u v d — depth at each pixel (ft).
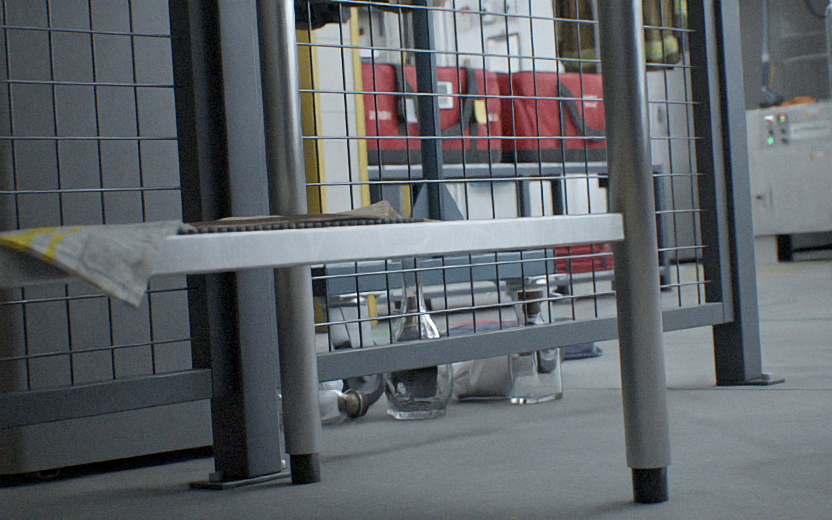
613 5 4.919
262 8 5.818
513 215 33.475
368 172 17.027
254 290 5.950
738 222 8.304
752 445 6.059
